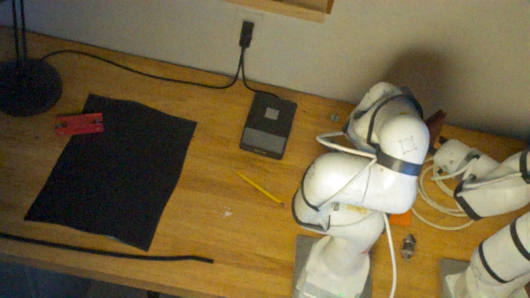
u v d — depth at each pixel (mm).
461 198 1374
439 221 1699
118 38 1833
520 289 1519
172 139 1714
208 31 1763
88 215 1563
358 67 1784
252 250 1576
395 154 1118
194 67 1877
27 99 1694
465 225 1695
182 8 1715
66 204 1569
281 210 1648
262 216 1631
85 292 2362
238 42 1770
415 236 1664
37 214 1546
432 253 1645
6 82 1712
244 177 1676
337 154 1156
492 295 1478
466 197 1371
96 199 1587
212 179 1668
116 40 1840
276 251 1584
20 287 1682
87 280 2347
